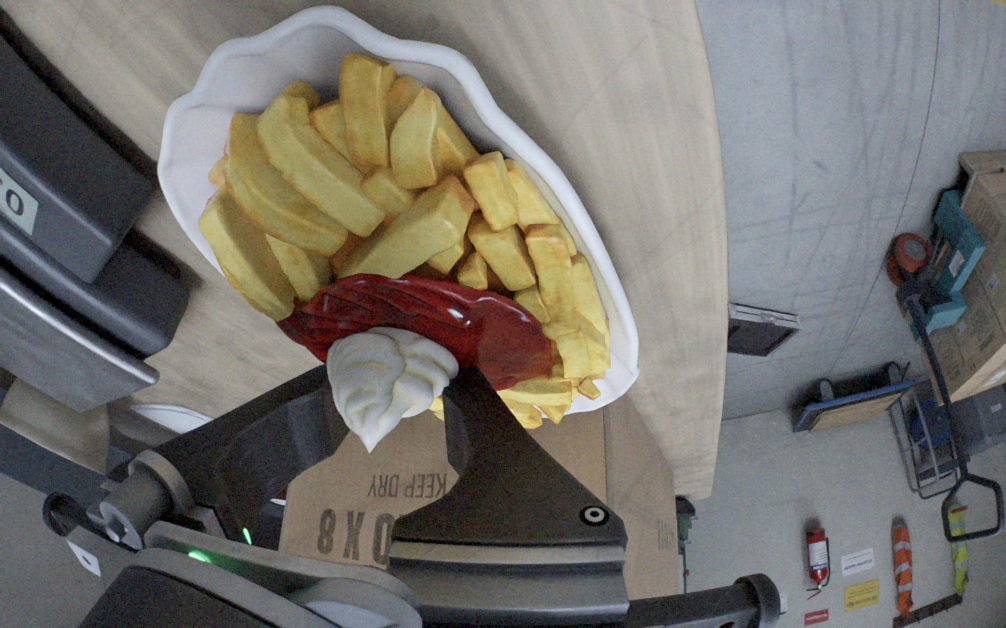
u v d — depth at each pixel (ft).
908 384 6.255
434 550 0.212
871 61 2.101
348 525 0.856
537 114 0.352
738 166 3.468
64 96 0.240
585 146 0.381
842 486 7.583
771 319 5.422
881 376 7.521
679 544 6.292
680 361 0.769
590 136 0.370
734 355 6.802
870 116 2.577
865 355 6.635
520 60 0.304
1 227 0.239
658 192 0.424
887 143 2.757
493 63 0.307
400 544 0.215
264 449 0.341
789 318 5.462
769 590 0.180
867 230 3.850
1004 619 2.933
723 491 9.042
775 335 5.828
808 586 6.874
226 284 0.593
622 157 0.388
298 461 0.388
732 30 2.305
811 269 4.638
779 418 9.187
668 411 1.009
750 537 8.176
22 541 0.789
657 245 0.498
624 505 0.693
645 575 0.785
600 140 0.373
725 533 8.515
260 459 0.336
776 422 9.181
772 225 4.079
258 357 0.830
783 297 5.232
